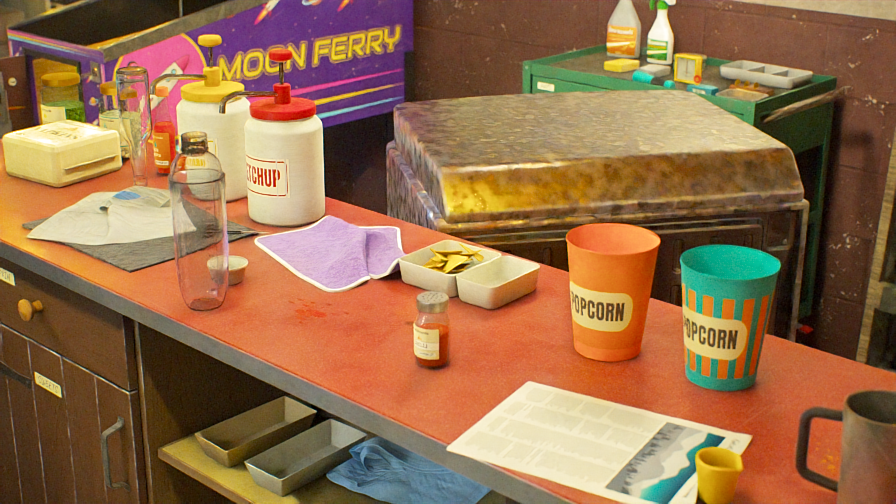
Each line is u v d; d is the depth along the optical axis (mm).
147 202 2298
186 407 2094
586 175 2421
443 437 1492
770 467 1428
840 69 3634
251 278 1979
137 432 2046
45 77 2663
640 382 1633
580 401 1580
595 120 2727
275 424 2141
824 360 1698
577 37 4254
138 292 1922
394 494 1925
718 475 1327
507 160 2428
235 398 2170
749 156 2496
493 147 2517
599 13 4168
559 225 2422
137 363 2012
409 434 1520
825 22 3630
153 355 2018
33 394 2256
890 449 1254
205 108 2284
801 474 1337
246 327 1798
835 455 1454
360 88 4527
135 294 1915
